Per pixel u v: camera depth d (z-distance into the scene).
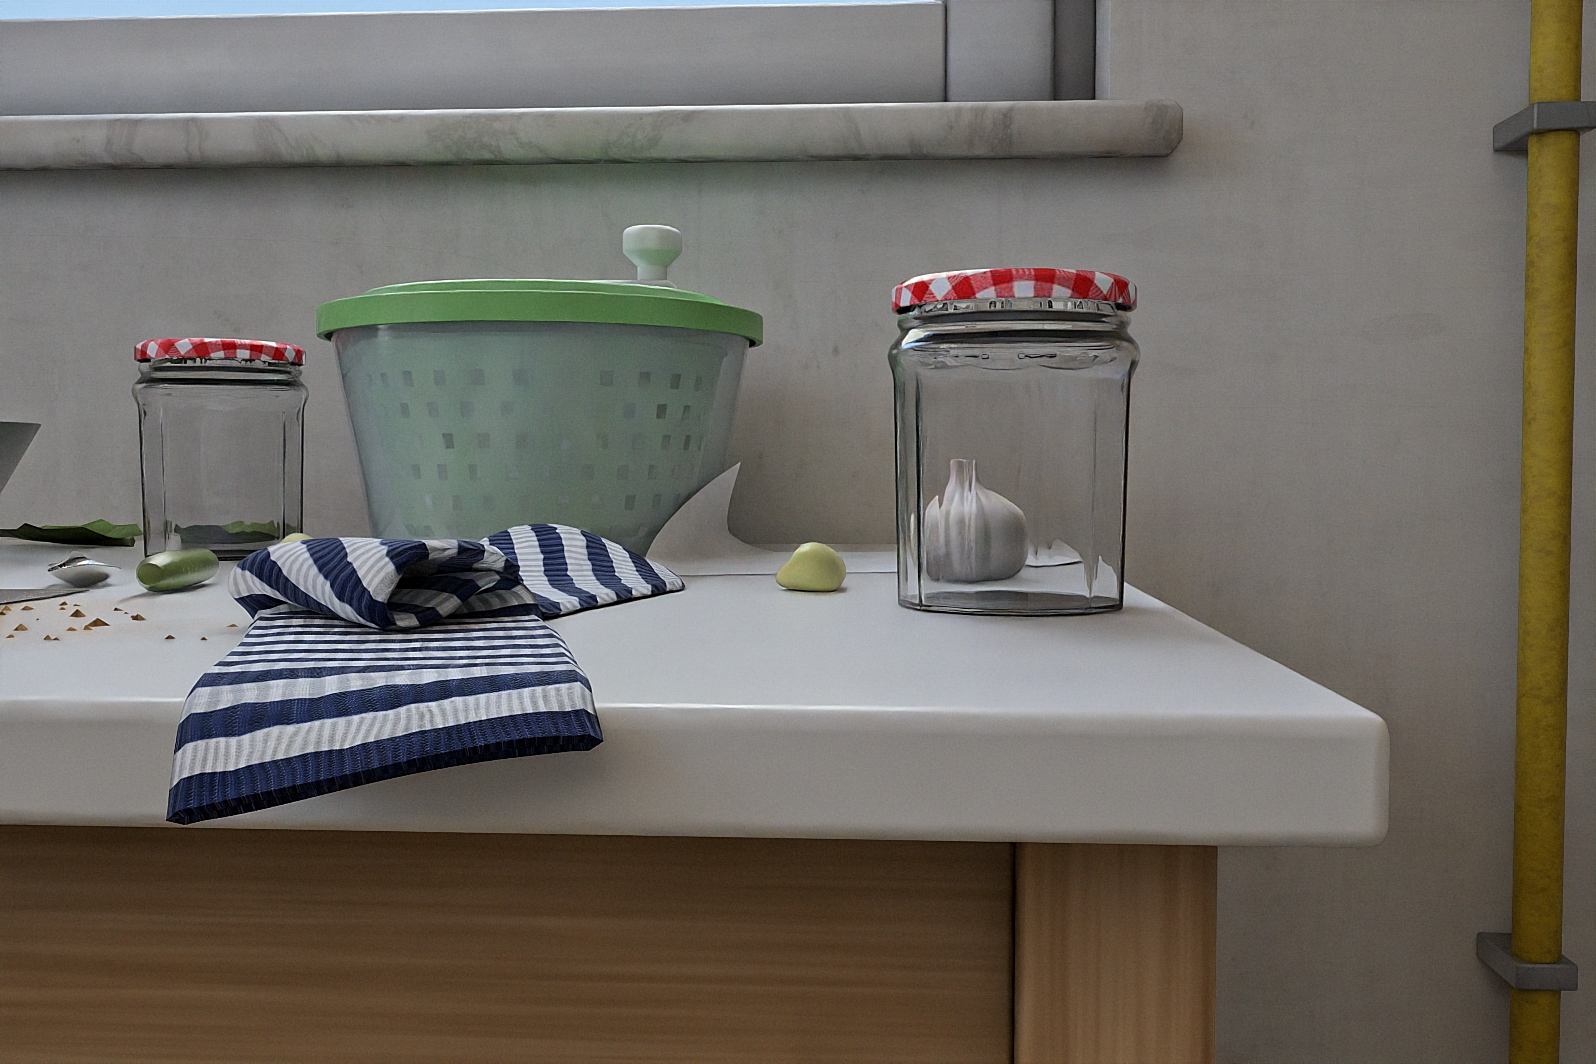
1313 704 0.301
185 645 0.397
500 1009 0.343
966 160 0.910
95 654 0.378
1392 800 0.909
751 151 0.888
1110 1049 0.322
